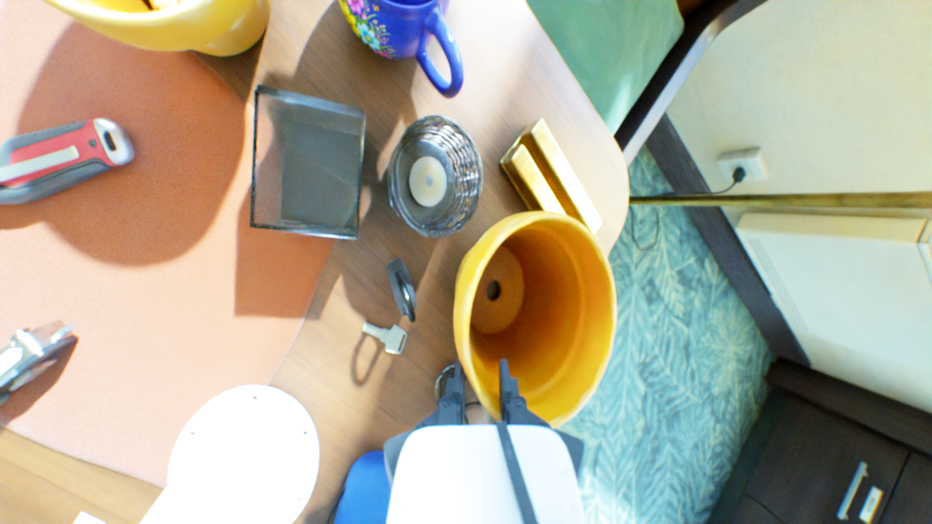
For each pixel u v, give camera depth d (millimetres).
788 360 1705
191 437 296
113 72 260
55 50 249
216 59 281
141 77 266
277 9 291
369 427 352
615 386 1414
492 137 364
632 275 1385
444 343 369
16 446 264
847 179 904
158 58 268
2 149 231
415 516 148
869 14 661
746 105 959
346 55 311
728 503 1661
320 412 335
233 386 307
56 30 248
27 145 234
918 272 846
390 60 324
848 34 703
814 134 885
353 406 344
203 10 177
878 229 875
